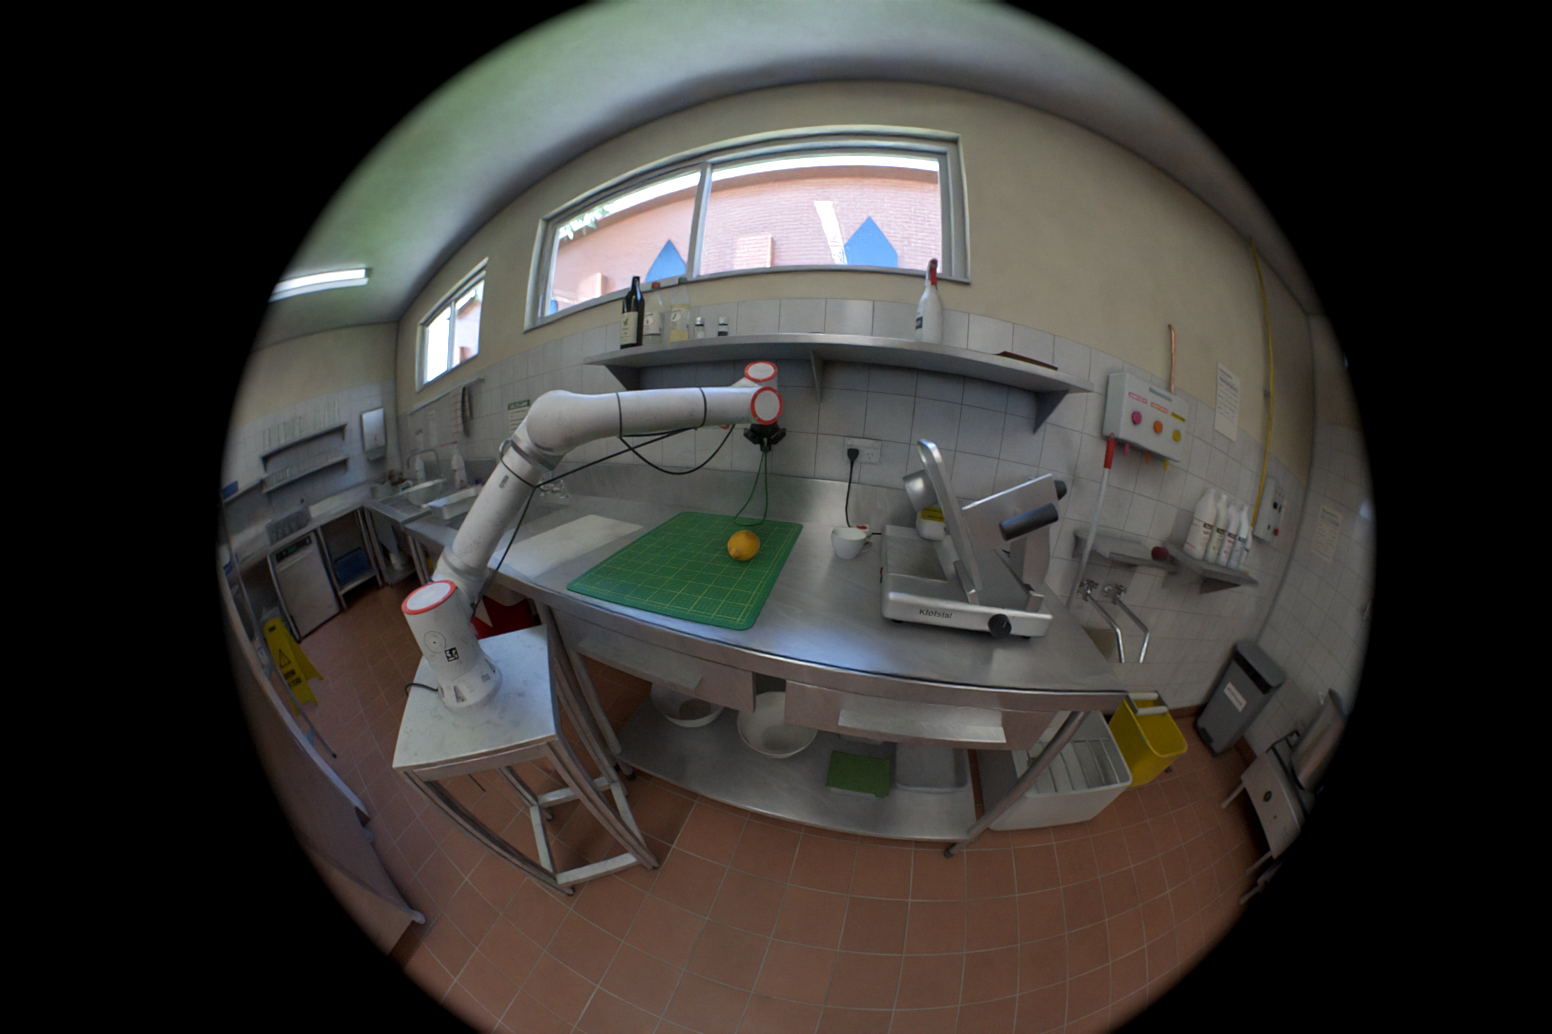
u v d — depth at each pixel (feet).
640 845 2.030
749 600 2.159
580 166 2.372
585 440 1.519
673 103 1.686
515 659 1.723
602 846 2.369
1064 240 1.875
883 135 1.930
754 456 3.685
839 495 3.571
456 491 4.788
